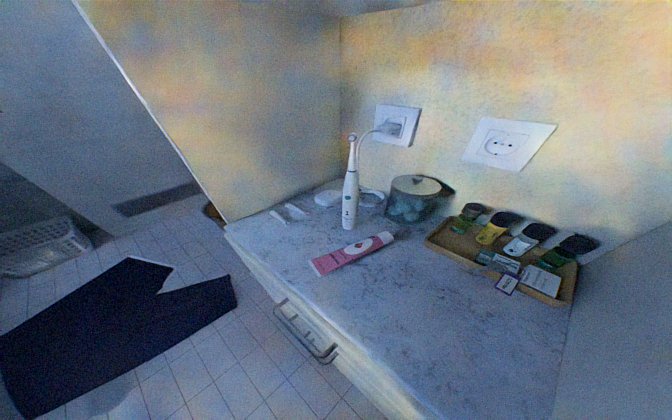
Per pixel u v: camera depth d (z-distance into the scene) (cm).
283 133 40.4
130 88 116.4
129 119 122.8
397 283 32.0
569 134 26.0
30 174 108.5
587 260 33.2
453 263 35.2
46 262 125.7
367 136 46.2
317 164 51.9
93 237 151.9
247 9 26.6
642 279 22.4
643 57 19.8
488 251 35.1
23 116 97.7
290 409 76.5
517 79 26.0
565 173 28.5
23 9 84.4
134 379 83.7
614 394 16.9
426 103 34.4
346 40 36.6
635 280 23.1
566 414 19.0
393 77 35.3
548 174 29.8
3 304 109.8
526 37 23.6
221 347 93.1
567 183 29.0
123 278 121.8
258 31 28.7
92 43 99.9
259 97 33.7
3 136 97.0
